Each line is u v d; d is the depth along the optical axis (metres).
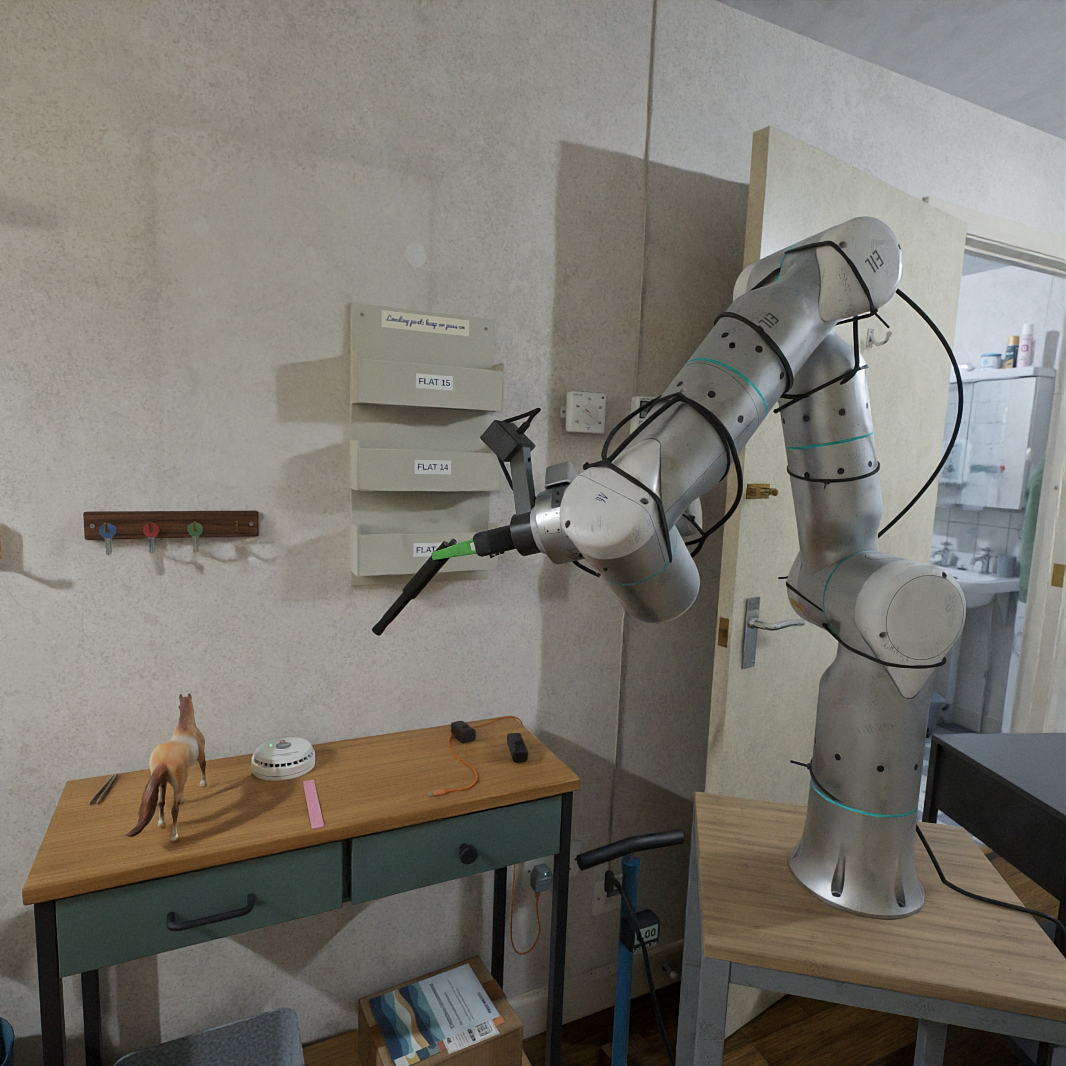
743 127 1.529
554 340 1.400
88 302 1.055
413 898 1.430
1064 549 2.324
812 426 0.823
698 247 1.520
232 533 1.174
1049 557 2.356
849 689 0.810
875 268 0.719
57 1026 0.887
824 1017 1.675
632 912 1.281
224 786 1.109
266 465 1.196
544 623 1.478
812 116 1.608
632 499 0.645
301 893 1.001
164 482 1.132
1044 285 3.186
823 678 0.857
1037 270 2.151
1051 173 2.014
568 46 1.330
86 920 0.883
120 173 1.051
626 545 0.646
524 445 0.874
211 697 1.208
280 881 0.986
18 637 1.074
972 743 1.637
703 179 1.502
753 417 0.699
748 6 1.471
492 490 1.315
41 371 1.041
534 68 1.307
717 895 0.835
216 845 0.948
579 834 1.593
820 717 0.857
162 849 0.934
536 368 1.391
